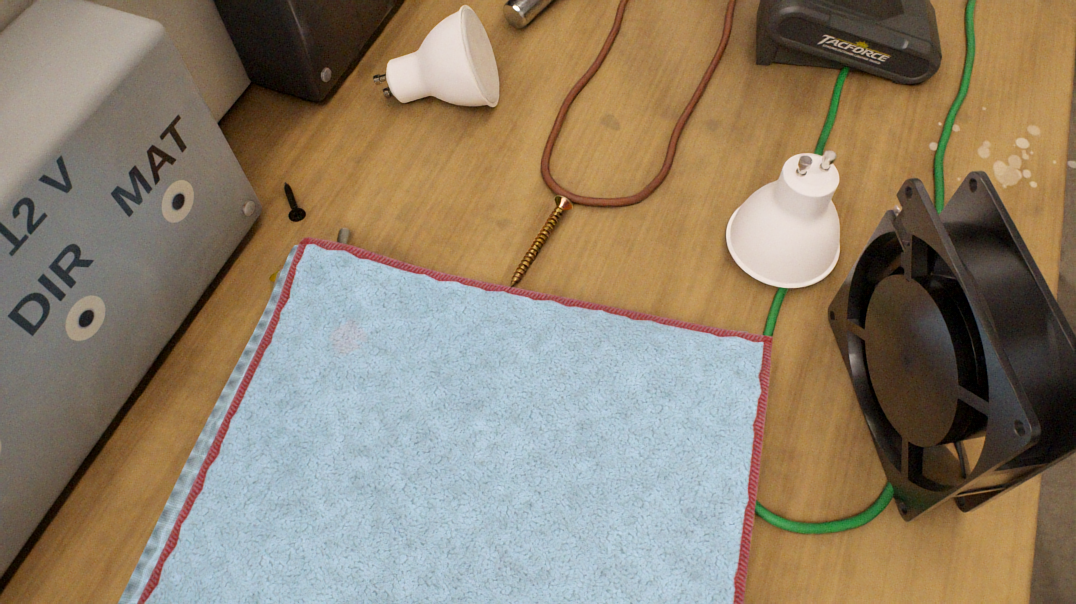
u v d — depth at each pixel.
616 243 0.349
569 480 0.285
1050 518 1.064
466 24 0.360
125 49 0.254
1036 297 0.224
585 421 0.297
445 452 0.292
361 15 0.394
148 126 0.270
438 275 0.334
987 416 0.241
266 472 0.289
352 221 0.359
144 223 0.283
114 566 0.282
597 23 0.424
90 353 0.279
